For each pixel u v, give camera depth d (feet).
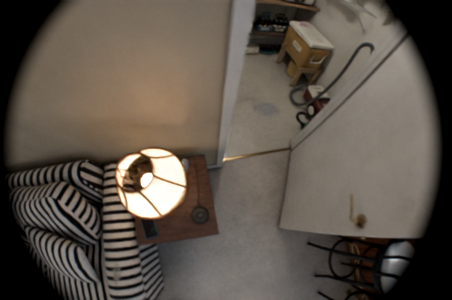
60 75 1.168
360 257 2.445
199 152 3.742
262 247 4.135
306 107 6.424
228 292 3.564
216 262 3.904
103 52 1.148
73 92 1.404
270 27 6.340
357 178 2.068
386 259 1.849
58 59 1.025
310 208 3.128
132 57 1.292
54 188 1.819
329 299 3.091
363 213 1.736
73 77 1.249
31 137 1.761
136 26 1.044
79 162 2.323
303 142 4.573
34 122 1.540
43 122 1.607
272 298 3.514
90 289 2.167
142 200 1.442
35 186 1.975
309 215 3.067
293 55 6.044
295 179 4.380
